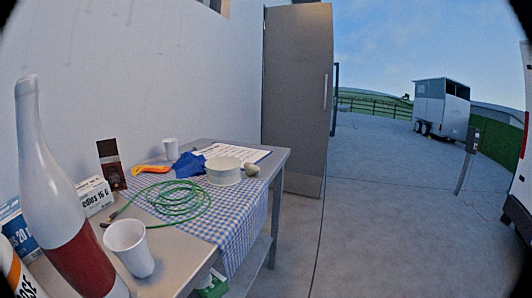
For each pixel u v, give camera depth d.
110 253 0.201
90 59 0.328
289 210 1.690
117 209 0.320
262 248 0.856
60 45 0.203
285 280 0.942
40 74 0.168
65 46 0.222
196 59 0.826
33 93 0.051
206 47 0.877
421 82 6.115
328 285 0.873
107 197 0.323
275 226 0.906
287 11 1.444
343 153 3.390
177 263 0.224
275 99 1.773
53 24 0.141
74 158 0.336
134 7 0.404
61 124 0.280
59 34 0.181
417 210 1.465
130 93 0.519
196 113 0.911
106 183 0.322
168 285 0.182
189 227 0.309
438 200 1.549
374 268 0.929
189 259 0.237
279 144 1.889
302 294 0.831
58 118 0.267
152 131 0.653
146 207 0.349
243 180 0.509
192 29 0.737
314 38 1.436
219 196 0.424
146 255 0.186
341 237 1.292
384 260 0.974
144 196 0.390
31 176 0.053
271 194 1.974
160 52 0.603
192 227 0.310
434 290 0.543
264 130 1.918
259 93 1.729
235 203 0.397
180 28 0.663
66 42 0.219
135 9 0.412
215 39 0.933
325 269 1.003
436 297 0.481
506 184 1.189
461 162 2.785
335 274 0.950
